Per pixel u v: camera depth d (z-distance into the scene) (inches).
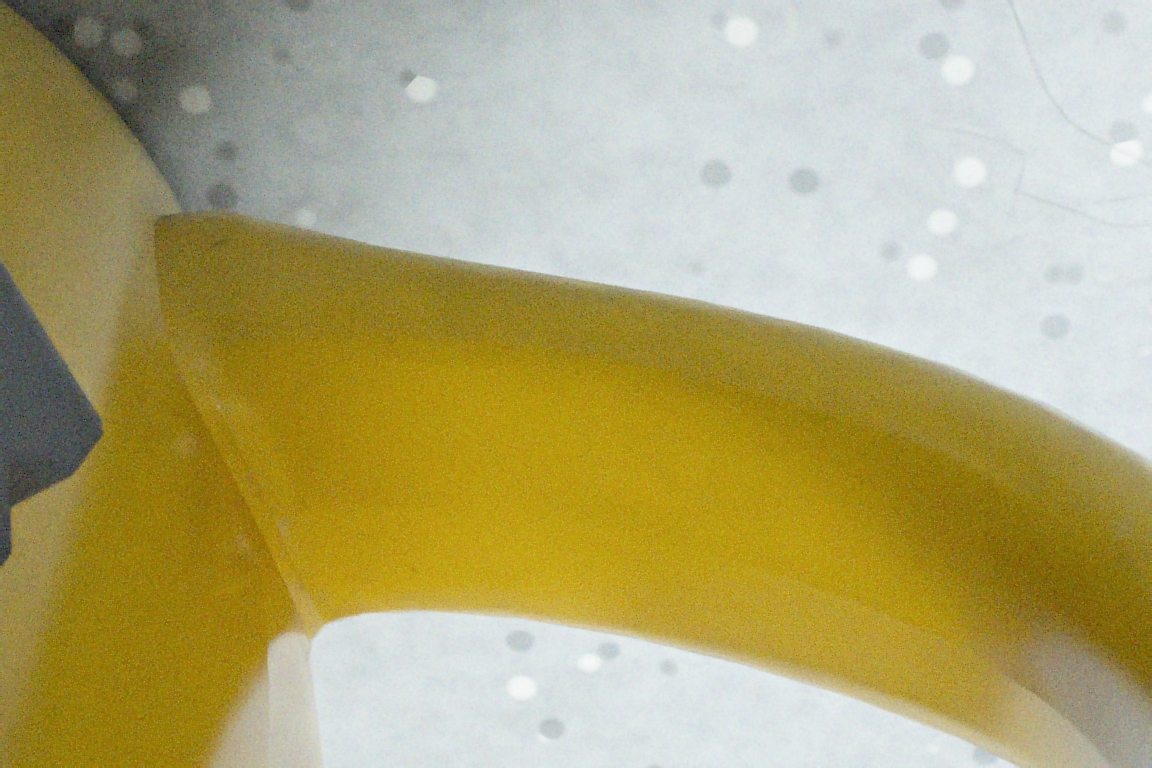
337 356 4.96
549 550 4.90
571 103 6.33
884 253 6.49
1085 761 4.00
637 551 4.74
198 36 6.28
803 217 6.45
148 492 4.58
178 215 5.62
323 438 5.04
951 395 4.11
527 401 4.72
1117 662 3.67
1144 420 6.69
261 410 5.06
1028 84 6.26
